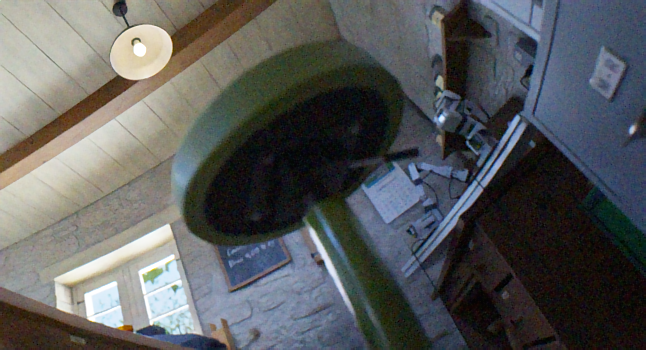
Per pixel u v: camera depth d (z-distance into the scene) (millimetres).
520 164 568
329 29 2696
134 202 3253
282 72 394
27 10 2526
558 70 265
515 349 579
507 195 576
